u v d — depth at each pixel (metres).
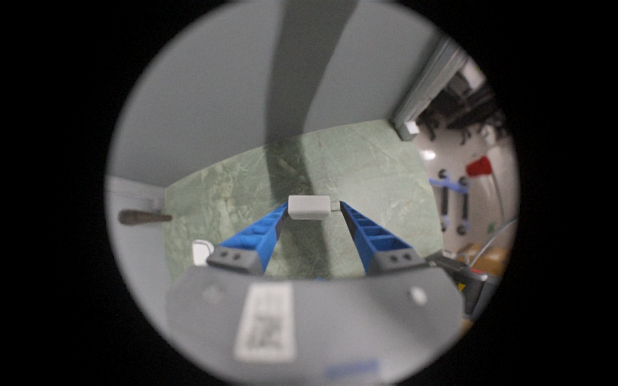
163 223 0.304
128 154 0.126
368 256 0.065
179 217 0.299
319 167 0.282
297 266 0.251
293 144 0.298
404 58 0.122
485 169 0.760
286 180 0.284
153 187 0.276
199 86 0.112
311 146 0.293
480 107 0.440
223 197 0.293
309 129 0.286
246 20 0.061
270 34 0.084
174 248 0.284
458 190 0.950
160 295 0.204
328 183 0.274
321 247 0.253
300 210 0.126
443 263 0.182
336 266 0.244
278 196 0.280
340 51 0.119
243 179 0.295
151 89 0.072
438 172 1.094
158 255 0.258
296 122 0.252
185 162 0.253
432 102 0.775
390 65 0.138
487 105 0.376
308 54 0.119
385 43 0.103
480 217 0.931
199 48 0.068
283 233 0.265
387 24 0.075
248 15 0.056
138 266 0.174
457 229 0.959
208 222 0.286
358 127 0.291
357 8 0.061
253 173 0.295
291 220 0.268
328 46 0.111
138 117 0.089
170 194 0.319
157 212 0.297
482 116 0.477
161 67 0.059
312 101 0.204
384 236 0.073
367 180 0.268
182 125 0.156
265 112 0.204
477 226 0.922
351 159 0.279
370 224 0.097
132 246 0.175
